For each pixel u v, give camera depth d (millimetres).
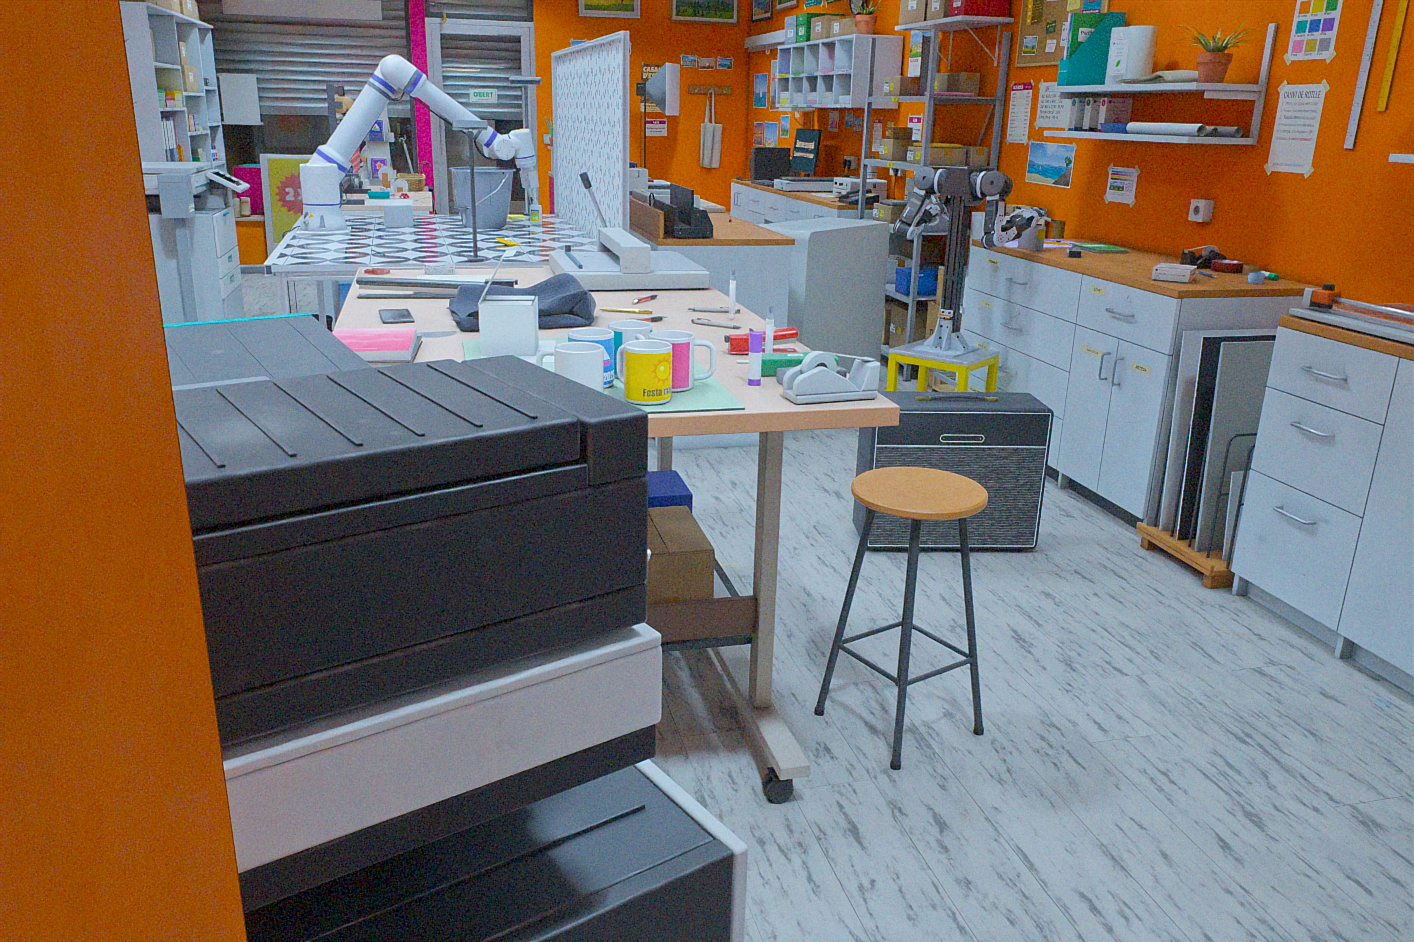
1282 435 3179
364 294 2789
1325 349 3007
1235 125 4119
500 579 684
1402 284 3445
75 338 204
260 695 611
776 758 2318
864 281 5797
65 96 206
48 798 179
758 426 1819
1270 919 2040
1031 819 2314
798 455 4735
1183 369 3632
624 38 3944
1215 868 2176
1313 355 3050
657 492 2852
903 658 2435
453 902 816
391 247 4403
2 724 162
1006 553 3725
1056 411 4343
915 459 3597
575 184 5296
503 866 856
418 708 669
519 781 733
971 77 5899
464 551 663
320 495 603
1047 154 5380
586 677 741
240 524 585
